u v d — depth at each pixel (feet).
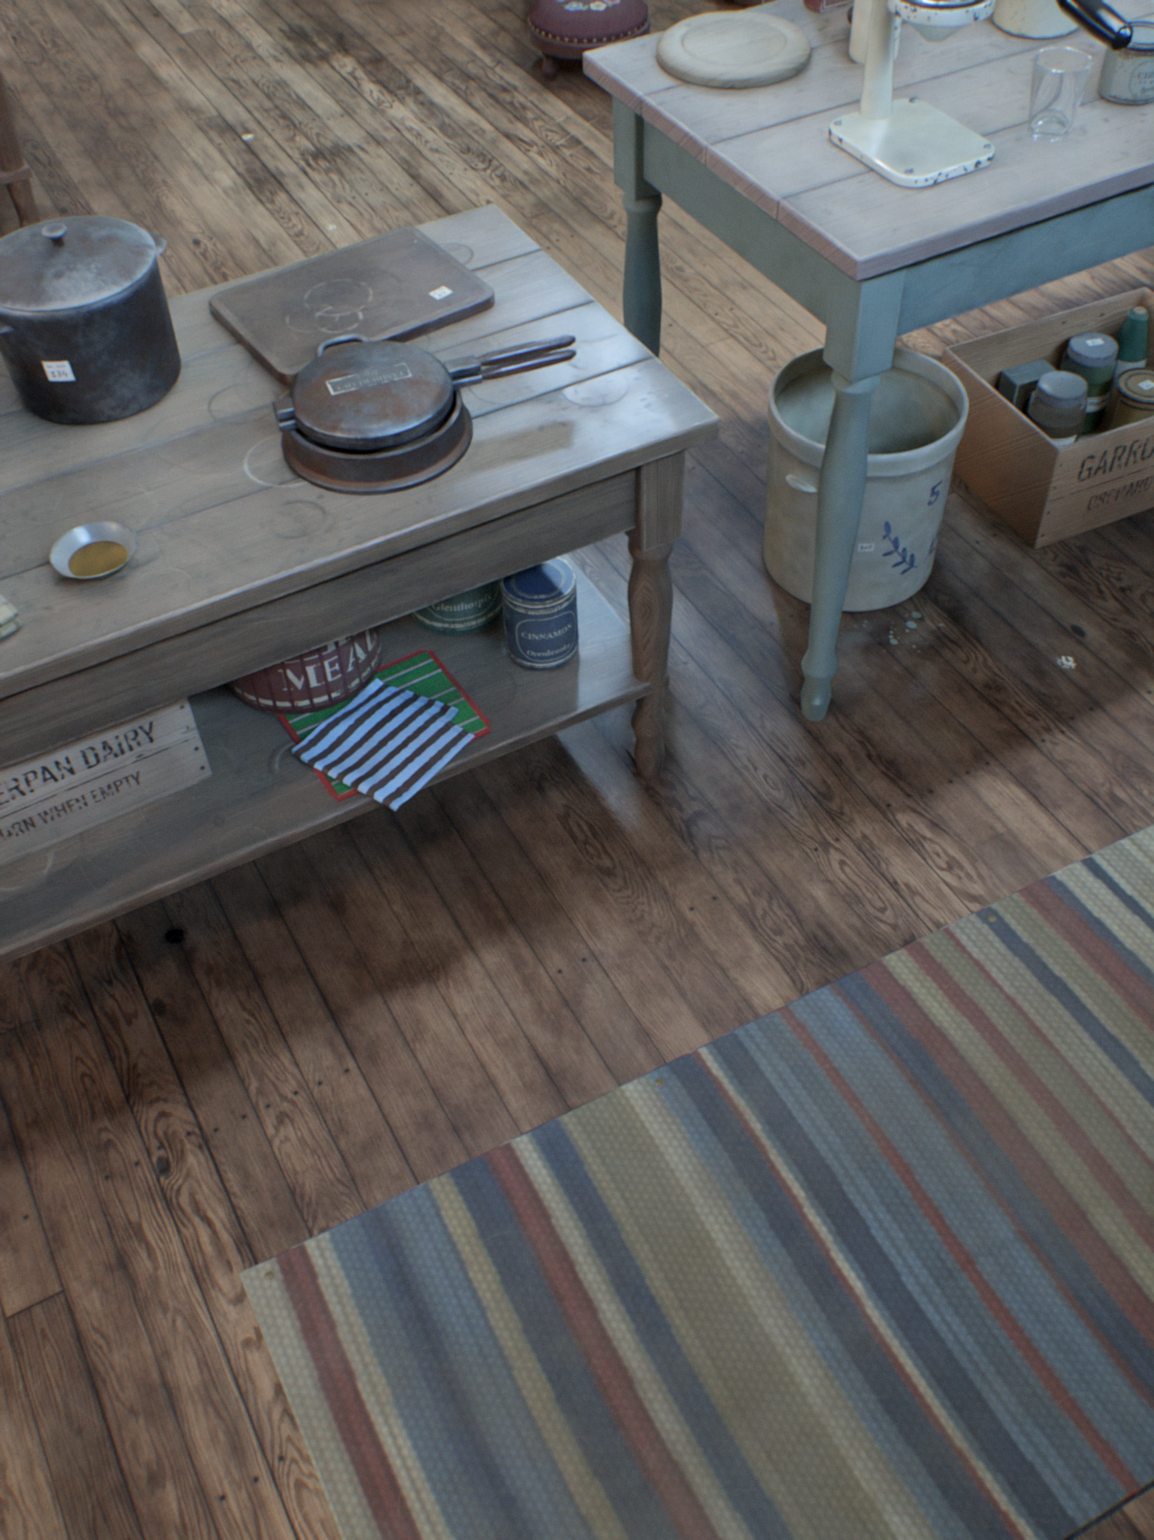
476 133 11.490
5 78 12.401
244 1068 6.088
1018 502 8.050
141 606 4.927
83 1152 5.860
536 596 6.354
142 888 5.890
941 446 7.075
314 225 10.627
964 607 7.783
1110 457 7.795
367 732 6.367
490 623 6.816
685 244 10.299
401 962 6.411
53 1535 4.938
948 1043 6.049
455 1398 5.177
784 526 7.604
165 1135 5.898
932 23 5.200
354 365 5.389
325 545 5.106
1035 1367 5.187
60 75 12.407
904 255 5.324
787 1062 6.013
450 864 6.757
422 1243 5.554
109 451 5.501
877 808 6.899
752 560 8.081
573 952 6.418
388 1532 4.899
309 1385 5.221
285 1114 5.944
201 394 5.726
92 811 6.044
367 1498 4.970
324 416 5.204
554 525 5.658
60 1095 6.031
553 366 5.781
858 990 6.229
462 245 6.408
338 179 11.068
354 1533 4.900
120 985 6.376
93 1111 5.979
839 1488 4.946
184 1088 6.036
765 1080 5.962
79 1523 4.960
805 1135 5.798
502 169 11.094
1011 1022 6.105
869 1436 5.052
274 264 10.288
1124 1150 5.716
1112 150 5.703
